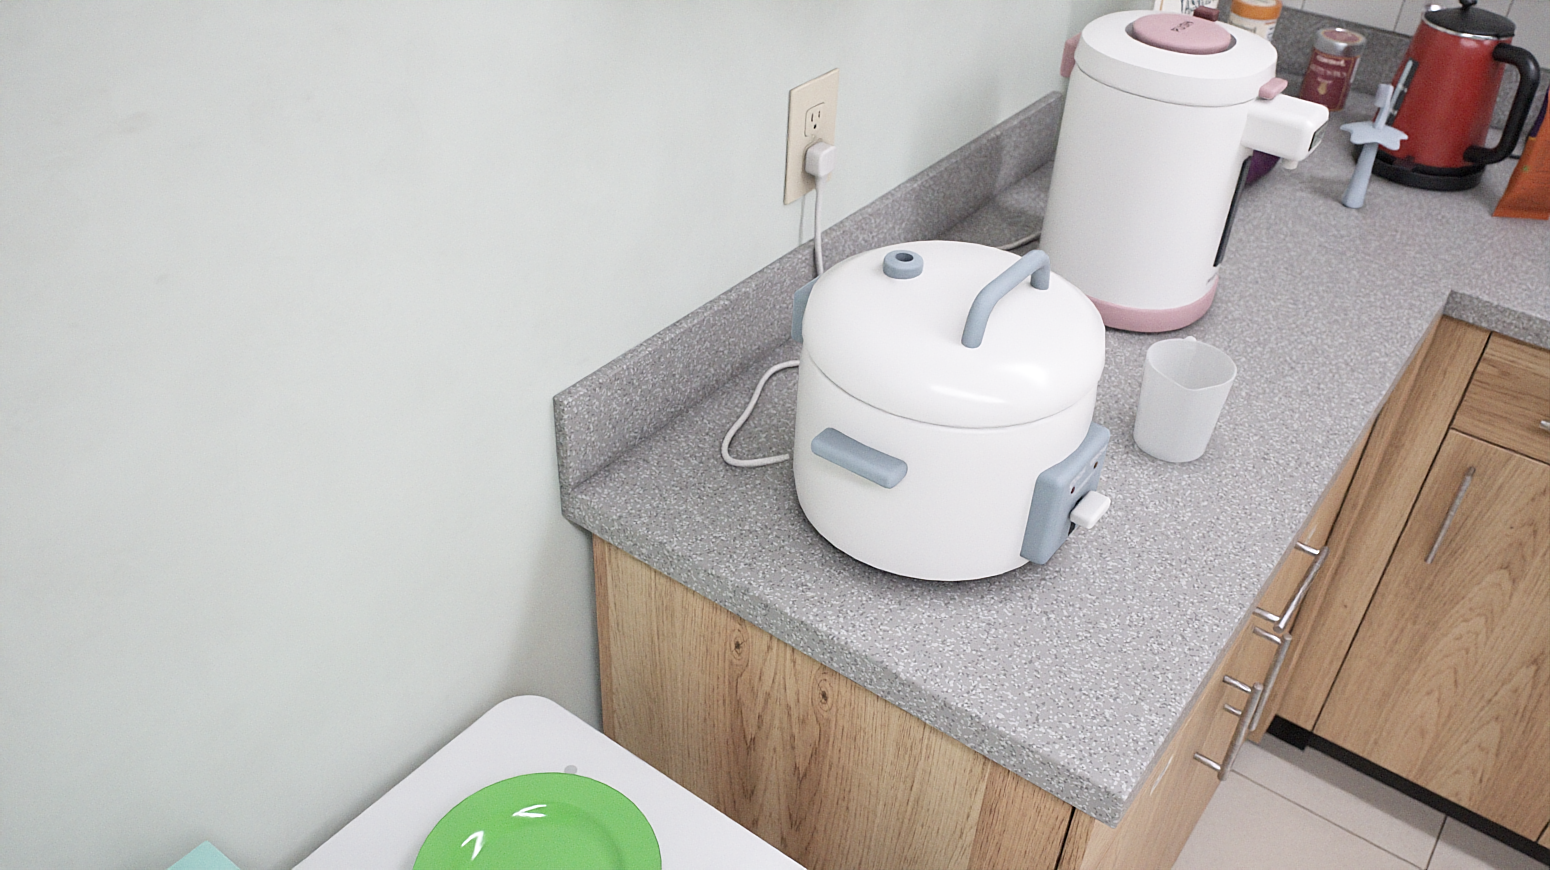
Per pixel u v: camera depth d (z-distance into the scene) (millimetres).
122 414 777
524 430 1105
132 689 866
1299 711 2039
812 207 1356
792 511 1163
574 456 1153
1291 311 1503
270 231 813
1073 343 1009
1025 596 1088
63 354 731
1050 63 1721
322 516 948
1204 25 1346
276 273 829
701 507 1161
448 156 910
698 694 1239
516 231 998
